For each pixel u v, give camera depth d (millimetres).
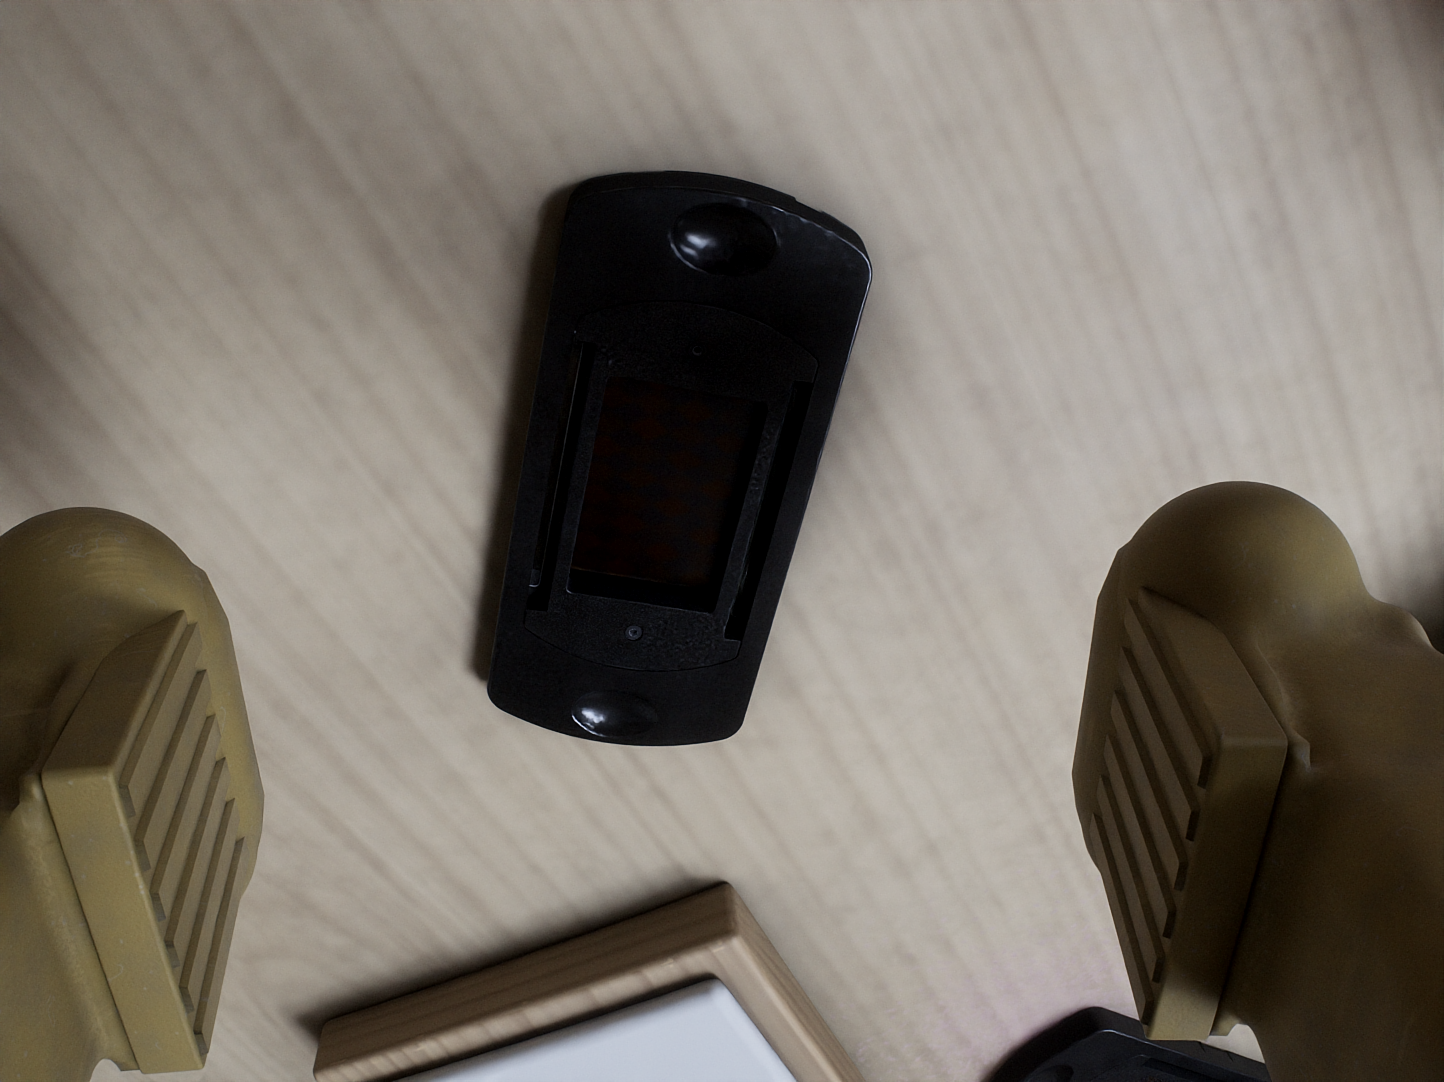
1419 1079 60
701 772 212
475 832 215
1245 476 190
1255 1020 87
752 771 212
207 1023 91
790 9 151
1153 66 157
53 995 78
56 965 79
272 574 186
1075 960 245
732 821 218
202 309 165
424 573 188
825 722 208
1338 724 87
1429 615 207
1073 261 170
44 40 144
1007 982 247
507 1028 220
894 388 178
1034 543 193
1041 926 239
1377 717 88
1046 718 211
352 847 215
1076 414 182
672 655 190
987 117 159
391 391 173
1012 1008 252
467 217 161
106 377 168
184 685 99
